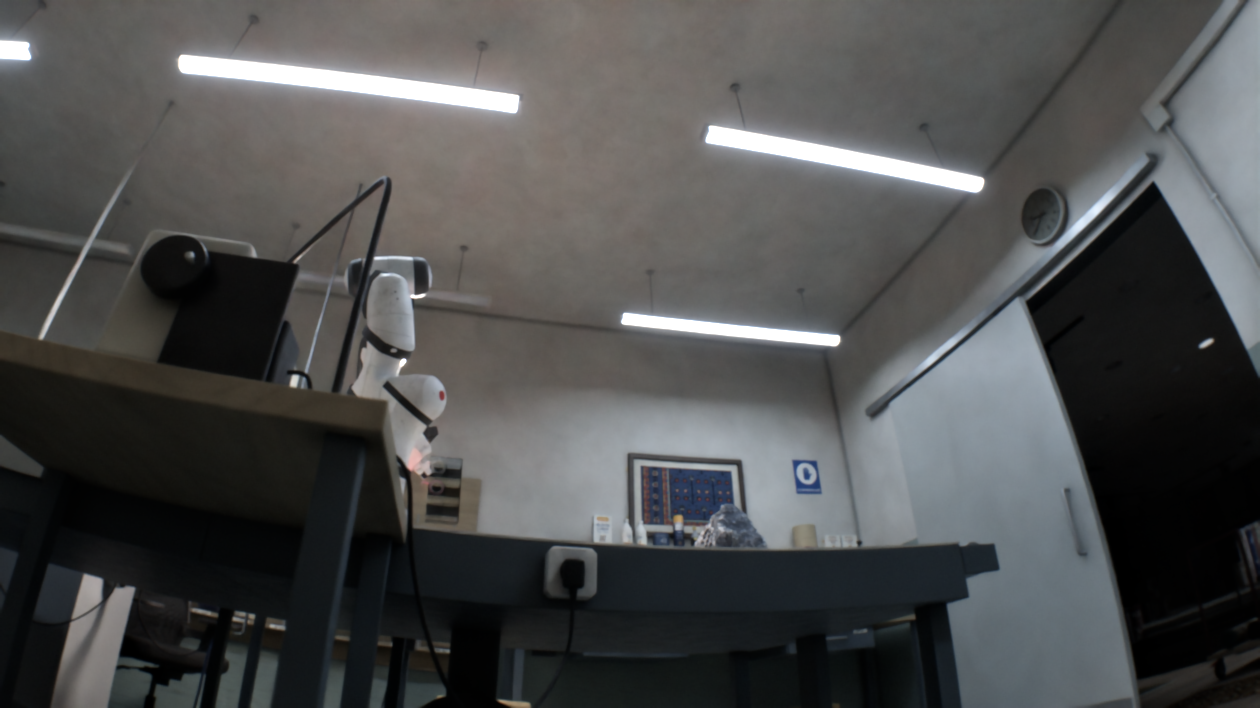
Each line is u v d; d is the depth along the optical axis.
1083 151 2.606
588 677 3.244
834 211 3.637
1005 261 3.090
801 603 1.040
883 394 4.038
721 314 4.537
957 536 2.994
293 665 0.474
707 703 3.212
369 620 0.883
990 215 3.252
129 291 0.795
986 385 3.030
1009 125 3.032
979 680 2.519
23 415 0.706
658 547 1.080
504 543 1.048
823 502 4.107
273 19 2.787
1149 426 6.516
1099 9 2.431
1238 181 1.753
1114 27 2.417
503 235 3.945
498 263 4.171
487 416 4.178
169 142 3.420
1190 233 1.971
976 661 2.584
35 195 3.840
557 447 4.117
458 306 4.598
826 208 3.620
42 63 2.962
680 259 4.055
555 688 3.183
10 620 0.746
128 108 3.219
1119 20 2.385
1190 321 4.519
